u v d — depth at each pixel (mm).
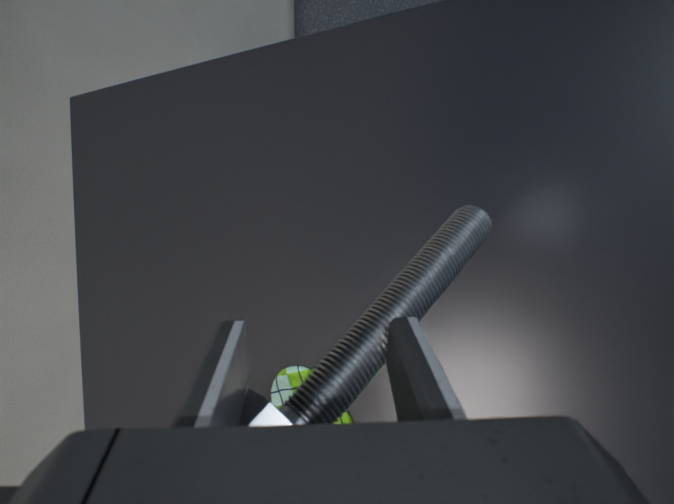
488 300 315
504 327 311
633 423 279
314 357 381
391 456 70
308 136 374
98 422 514
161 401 466
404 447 72
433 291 161
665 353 270
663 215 267
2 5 561
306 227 379
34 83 600
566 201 291
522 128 300
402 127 338
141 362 476
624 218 277
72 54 649
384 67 342
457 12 316
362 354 144
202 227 430
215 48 942
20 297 585
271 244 395
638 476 279
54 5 623
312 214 375
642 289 274
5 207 568
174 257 448
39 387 607
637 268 275
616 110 276
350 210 360
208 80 419
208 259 428
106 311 498
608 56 276
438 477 67
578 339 291
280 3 1180
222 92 412
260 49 391
